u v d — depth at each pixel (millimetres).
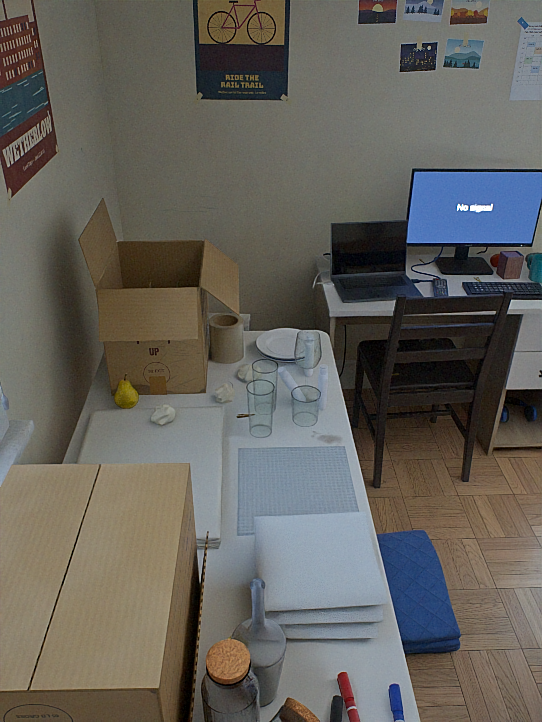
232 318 2034
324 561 1217
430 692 1859
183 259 2027
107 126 2509
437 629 1937
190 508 1117
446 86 2517
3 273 1421
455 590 2170
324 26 2390
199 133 2573
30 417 1581
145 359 1803
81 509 1016
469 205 2544
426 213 2560
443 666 1930
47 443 1710
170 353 1797
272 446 1665
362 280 2552
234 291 1849
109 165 2535
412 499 2548
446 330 2254
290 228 2797
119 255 2008
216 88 2486
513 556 2300
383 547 2183
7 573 906
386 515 2471
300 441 1684
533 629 2042
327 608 1164
